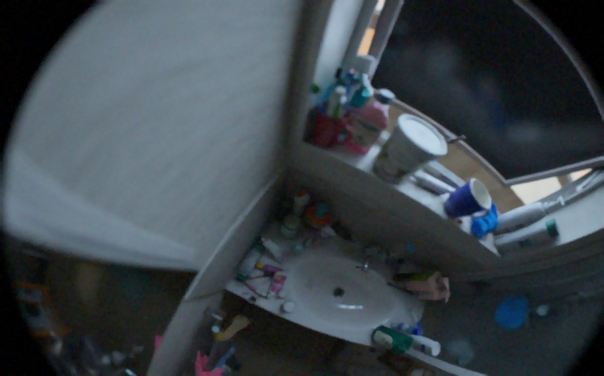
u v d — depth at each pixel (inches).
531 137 9.44
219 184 10.64
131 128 3.36
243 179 13.52
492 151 16.18
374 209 21.17
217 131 7.61
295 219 27.14
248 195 16.28
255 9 3.44
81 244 2.24
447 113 16.19
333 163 17.77
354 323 26.17
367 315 28.10
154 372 8.29
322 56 8.25
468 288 30.56
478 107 12.26
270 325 47.05
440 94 14.22
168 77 3.38
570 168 6.19
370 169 16.28
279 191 24.71
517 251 13.57
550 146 7.72
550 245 8.61
